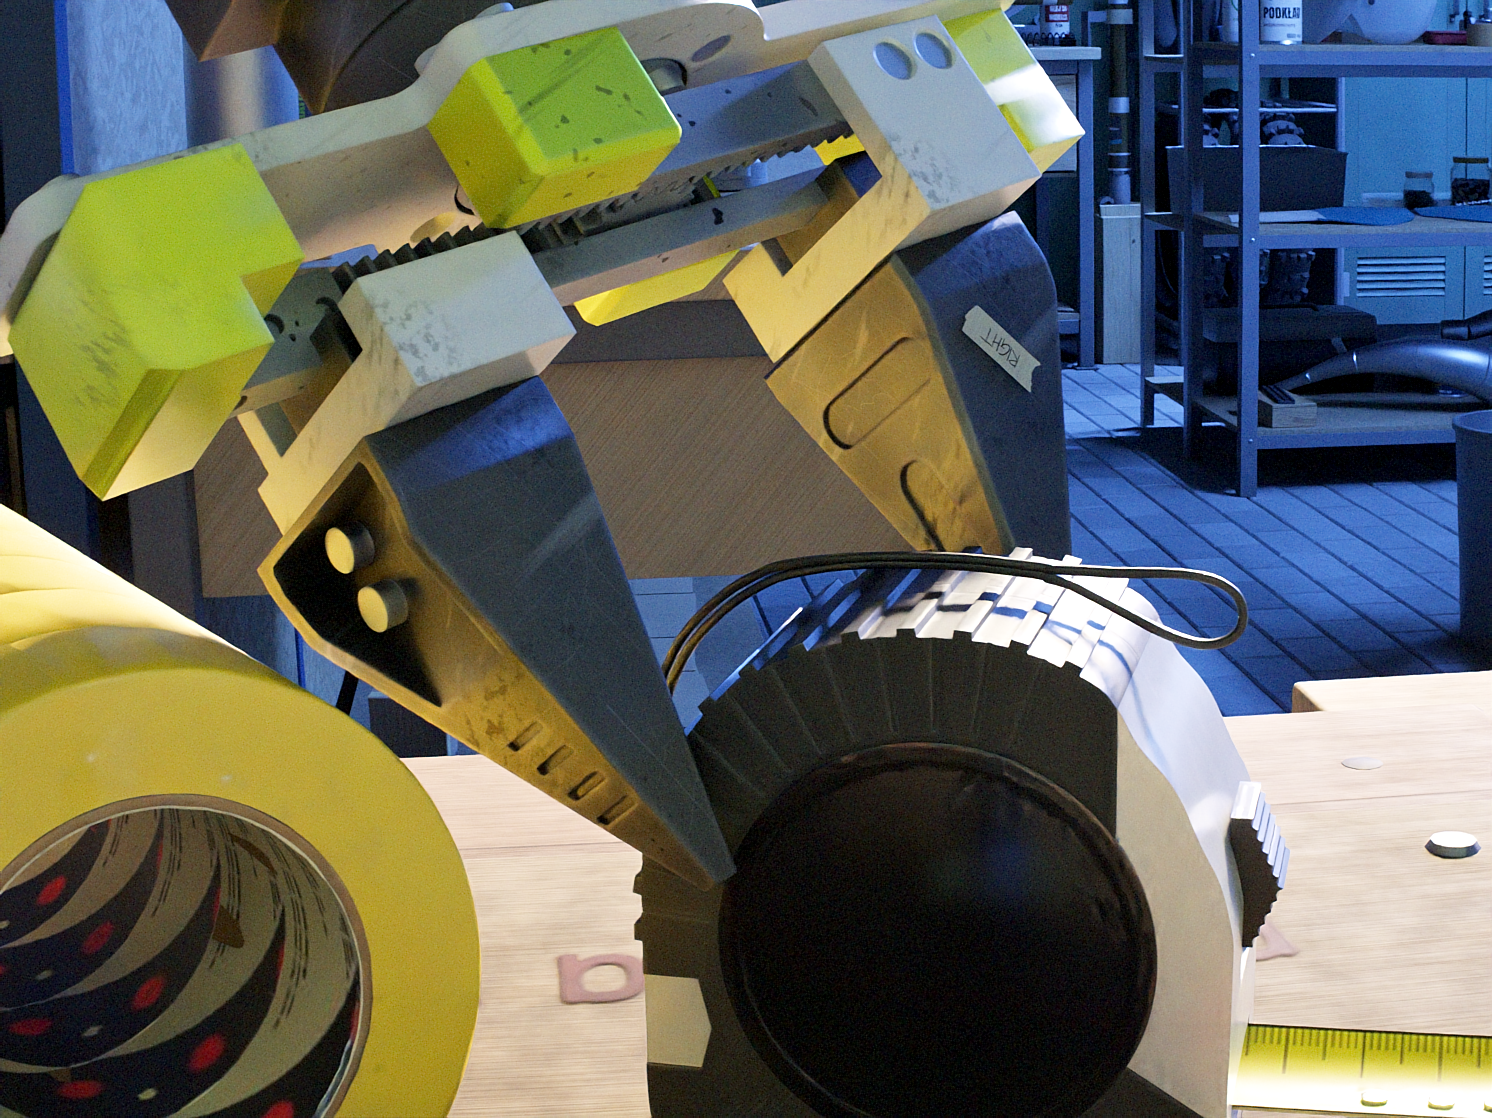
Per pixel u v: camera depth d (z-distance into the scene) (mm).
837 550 1671
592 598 278
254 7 297
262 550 1635
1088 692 276
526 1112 324
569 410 1634
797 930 292
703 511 1657
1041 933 284
